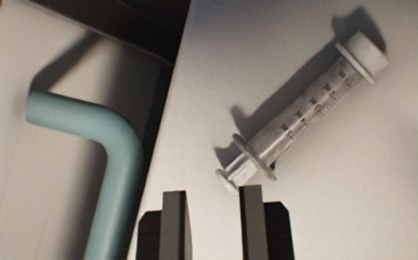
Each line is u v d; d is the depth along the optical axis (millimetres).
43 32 576
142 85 772
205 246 478
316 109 451
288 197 471
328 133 468
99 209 546
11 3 528
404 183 459
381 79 464
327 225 466
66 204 677
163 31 761
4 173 571
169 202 283
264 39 477
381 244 460
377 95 464
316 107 451
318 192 468
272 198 472
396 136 461
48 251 666
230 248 476
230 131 478
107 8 639
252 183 475
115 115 549
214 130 480
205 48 483
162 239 269
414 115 460
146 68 771
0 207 577
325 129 468
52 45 592
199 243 479
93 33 649
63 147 647
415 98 460
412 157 459
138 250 272
